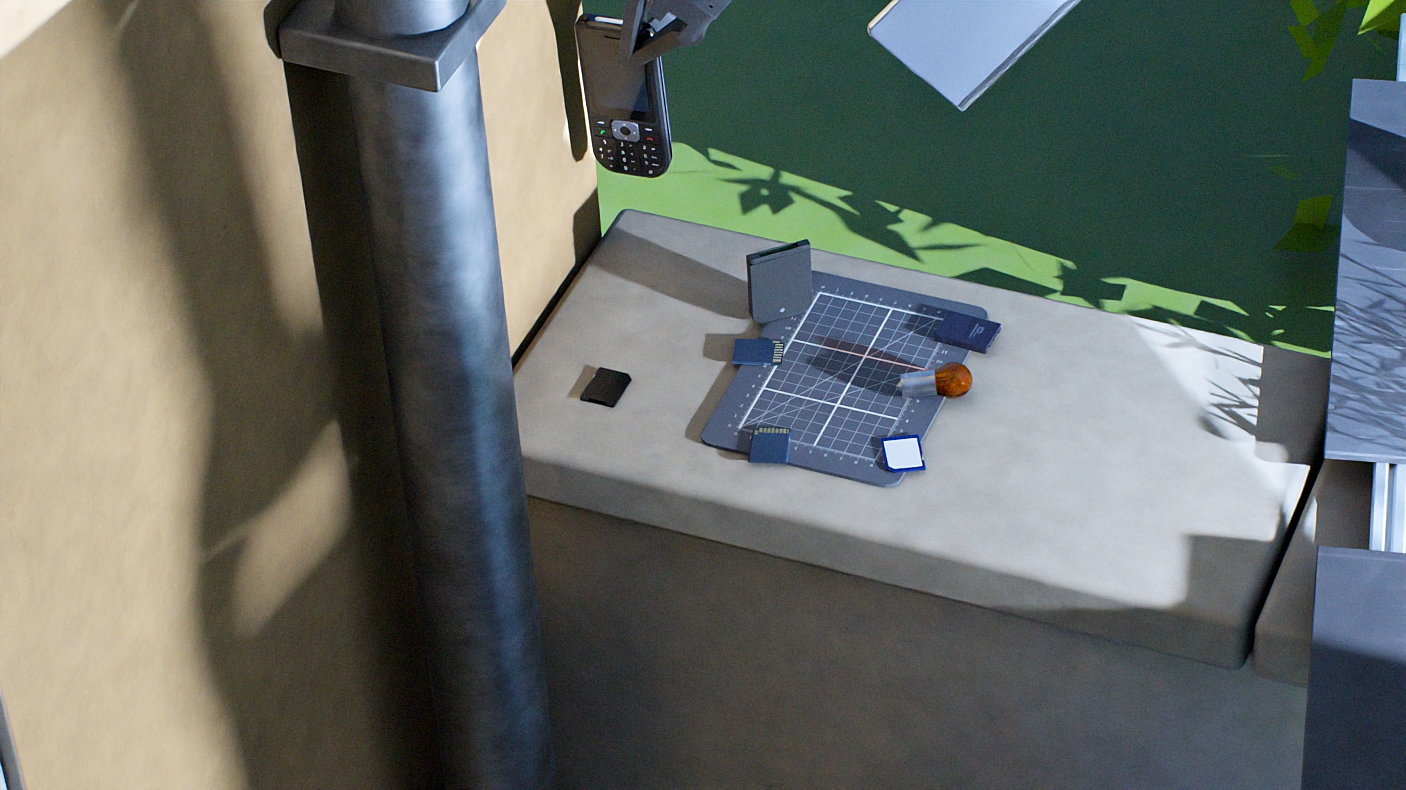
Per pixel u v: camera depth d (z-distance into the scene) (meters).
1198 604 2.115
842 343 2.306
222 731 2.035
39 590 1.802
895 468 2.211
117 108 1.772
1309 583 2.123
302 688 2.125
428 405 2.060
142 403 1.862
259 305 1.964
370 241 2.015
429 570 2.153
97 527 1.845
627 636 2.360
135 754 1.940
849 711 2.321
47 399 1.769
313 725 2.151
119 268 1.808
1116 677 2.207
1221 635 2.114
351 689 2.193
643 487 2.228
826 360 2.294
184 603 1.956
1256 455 2.210
